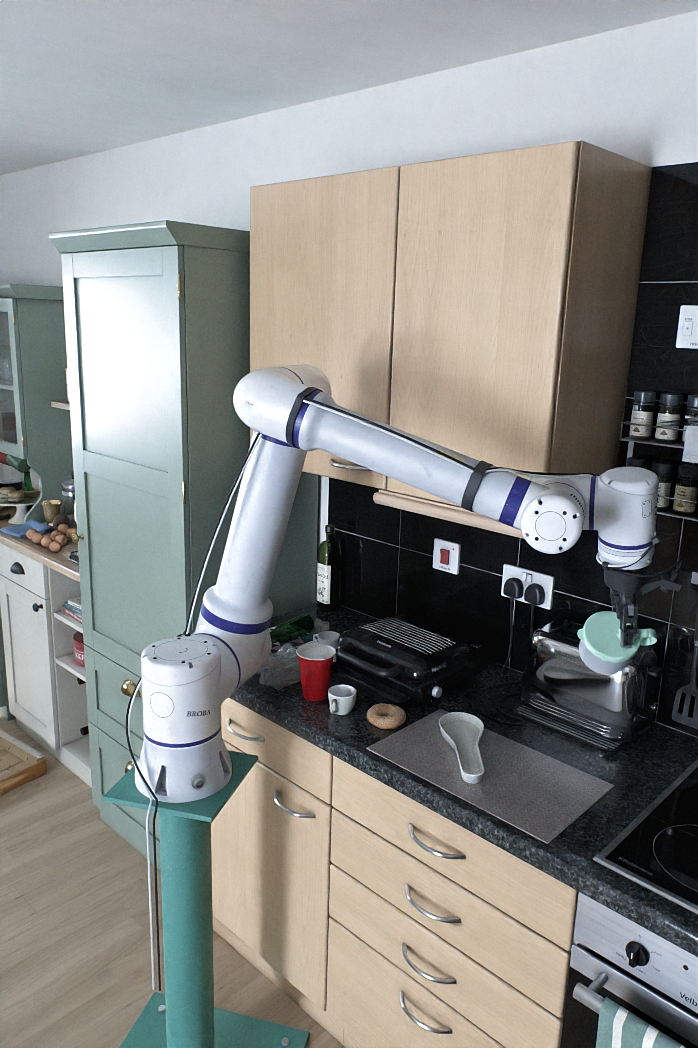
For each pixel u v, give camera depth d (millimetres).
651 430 1691
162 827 1649
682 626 1740
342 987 1843
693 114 1568
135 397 2216
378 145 2122
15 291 3159
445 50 1806
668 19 1573
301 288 1950
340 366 1899
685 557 1710
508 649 2075
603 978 1318
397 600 2325
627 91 1650
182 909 1679
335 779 1741
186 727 1550
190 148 2676
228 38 1777
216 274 2054
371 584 2389
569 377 1553
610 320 1631
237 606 1682
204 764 1584
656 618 1777
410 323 1732
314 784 1796
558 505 1271
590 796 1518
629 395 1739
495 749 1675
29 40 1834
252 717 1924
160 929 2357
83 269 2287
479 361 1623
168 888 1676
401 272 1727
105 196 3085
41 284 3562
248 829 2014
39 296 3232
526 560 1992
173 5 1599
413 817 1589
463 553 2128
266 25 1690
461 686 1969
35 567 3020
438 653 1892
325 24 1673
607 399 1689
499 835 1414
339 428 1389
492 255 1563
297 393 1406
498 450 1625
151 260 2044
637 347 1710
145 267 2068
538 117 1795
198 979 1735
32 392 3318
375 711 1777
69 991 2130
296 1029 2025
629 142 1663
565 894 1359
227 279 2081
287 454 1580
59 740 3170
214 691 1579
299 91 2168
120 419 2291
